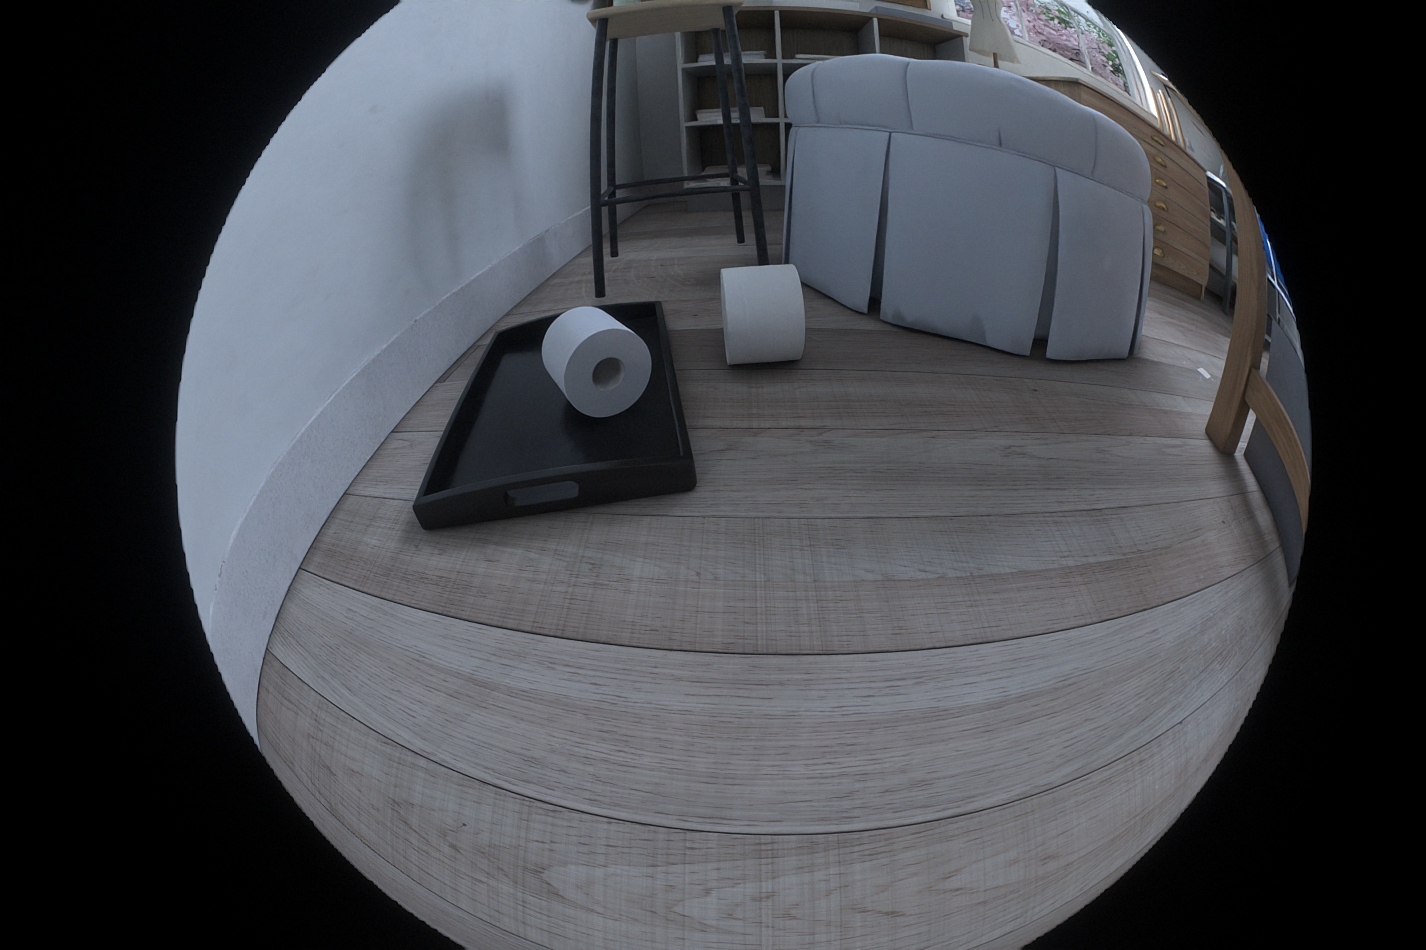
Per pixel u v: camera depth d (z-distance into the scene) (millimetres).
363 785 199
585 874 195
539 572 402
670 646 345
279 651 274
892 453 515
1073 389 620
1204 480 435
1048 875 147
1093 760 219
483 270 825
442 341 719
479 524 449
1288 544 243
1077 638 312
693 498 473
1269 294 1141
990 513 436
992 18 1023
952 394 609
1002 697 287
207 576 167
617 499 464
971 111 509
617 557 416
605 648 344
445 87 528
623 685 319
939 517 437
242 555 260
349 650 309
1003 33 1060
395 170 497
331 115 267
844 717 294
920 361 682
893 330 769
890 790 245
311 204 330
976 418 564
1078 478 465
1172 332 882
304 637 303
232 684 133
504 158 826
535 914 155
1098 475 466
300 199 299
